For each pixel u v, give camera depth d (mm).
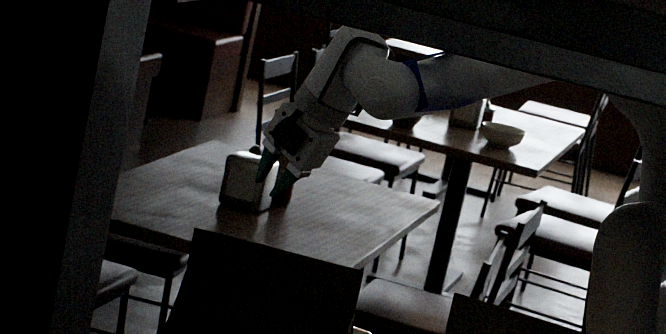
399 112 2188
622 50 1860
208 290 1900
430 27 1888
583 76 1869
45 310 2031
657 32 1850
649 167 2053
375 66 2188
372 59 2194
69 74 1971
